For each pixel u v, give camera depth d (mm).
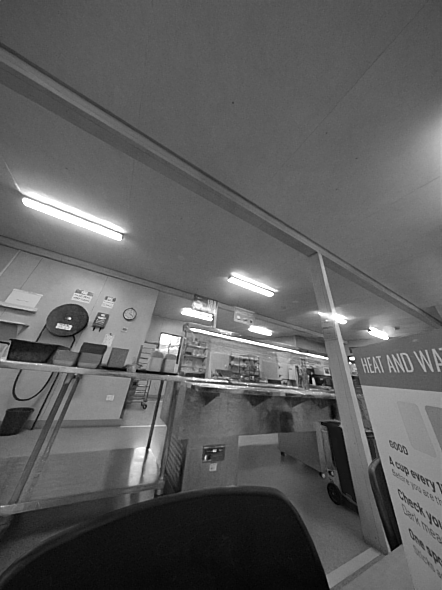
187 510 264
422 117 1220
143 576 216
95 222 2491
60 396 1191
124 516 229
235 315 4464
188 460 1440
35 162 1790
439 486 180
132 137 1416
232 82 1163
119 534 220
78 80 1228
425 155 1412
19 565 169
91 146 1602
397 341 233
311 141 1405
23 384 2567
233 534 271
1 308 2747
